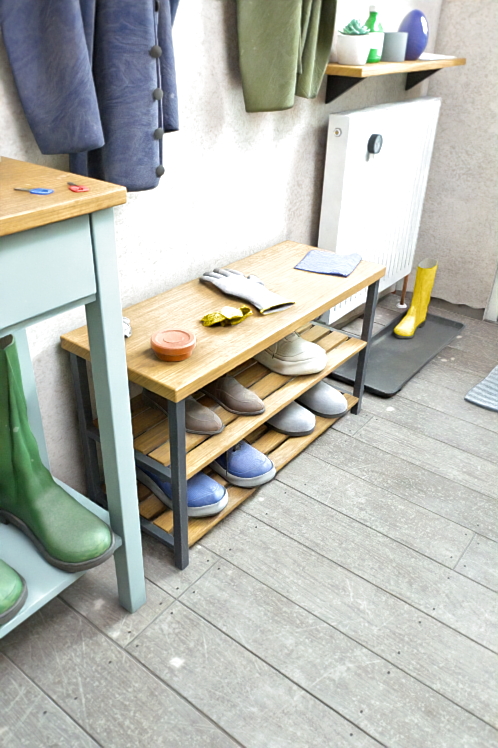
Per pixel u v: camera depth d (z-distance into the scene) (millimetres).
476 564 1312
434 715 1027
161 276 1383
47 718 1004
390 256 2121
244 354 1165
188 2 1184
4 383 948
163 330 1144
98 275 826
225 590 1235
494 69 1996
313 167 1732
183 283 1452
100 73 977
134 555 1117
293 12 1260
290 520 1409
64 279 783
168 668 1086
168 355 1098
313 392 1668
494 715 1030
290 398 1407
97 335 880
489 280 2277
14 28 904
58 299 786
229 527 1385
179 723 1004
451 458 1623
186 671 1082
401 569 1294
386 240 2042
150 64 974
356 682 1073
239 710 1025
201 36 1239
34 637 1132
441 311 2424
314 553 1325
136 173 1032
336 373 1930
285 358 1480
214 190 1428
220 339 1192
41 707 1020
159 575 1263
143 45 957
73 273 791
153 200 1285
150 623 1168
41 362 1193
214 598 1217
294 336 1517
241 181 1496
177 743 976
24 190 757
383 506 1457
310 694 1055
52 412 1259
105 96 982
